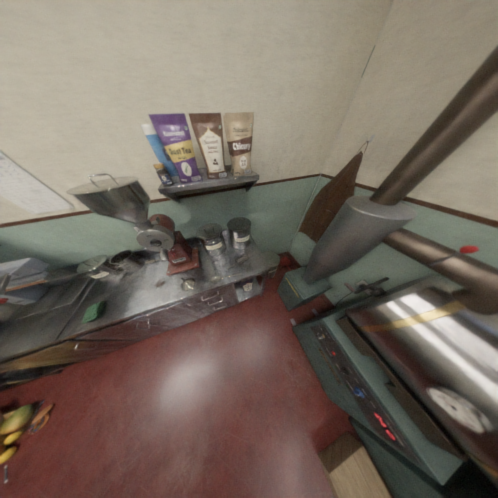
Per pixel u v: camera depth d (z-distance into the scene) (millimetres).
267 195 1074
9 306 808
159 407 974
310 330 901
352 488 653
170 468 791
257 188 990
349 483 662
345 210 541
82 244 851
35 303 803
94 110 487
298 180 1067
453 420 339
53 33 370
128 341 1066
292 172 990
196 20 426
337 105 754
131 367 1154
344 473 682
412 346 390
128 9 379
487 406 291
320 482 738
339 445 794
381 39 594
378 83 640
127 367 1156
